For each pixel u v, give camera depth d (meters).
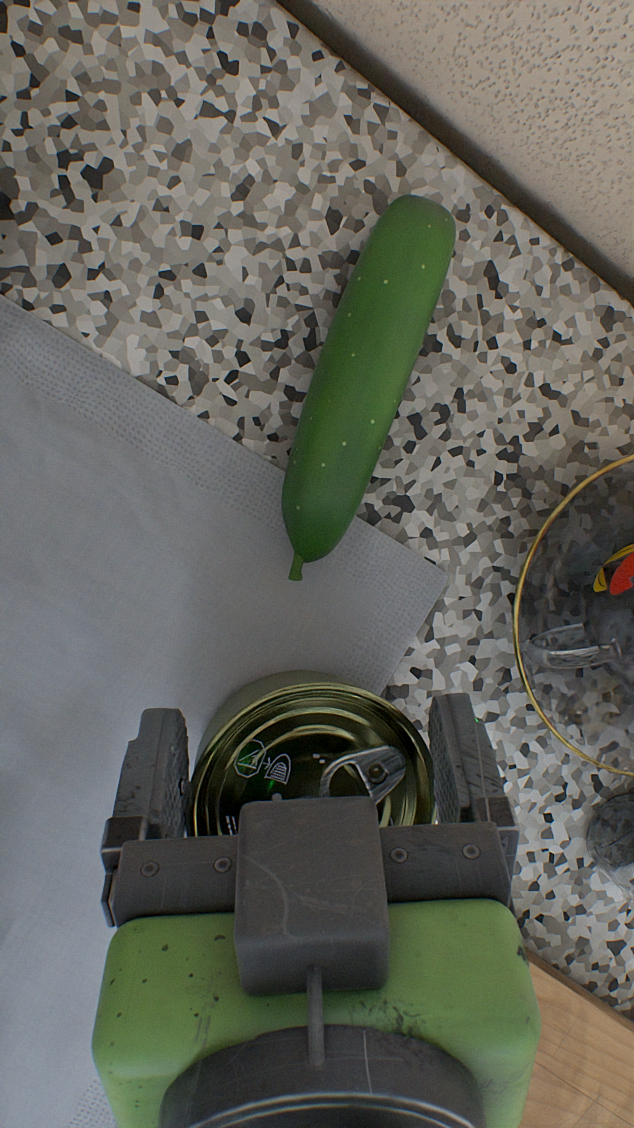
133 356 0.288
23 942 0.300
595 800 0.340
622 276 0.333
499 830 0.226
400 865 0.212
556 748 0.334
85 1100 0.310
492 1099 0.193
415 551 0.314
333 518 0.280
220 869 0.212
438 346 0.308
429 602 0.316
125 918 0.206
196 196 0.287
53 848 0.299
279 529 0.302
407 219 0.276
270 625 0.305
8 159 0.274
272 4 0.286
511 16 0.246
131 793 0.240
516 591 0.301
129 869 0.213
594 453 0.324
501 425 0.316
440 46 0.276
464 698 0.267
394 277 0.273
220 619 0.302
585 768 0.337
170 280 0.288
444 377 0.310
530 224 0.311
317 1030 0.169
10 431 0.282
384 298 0.272
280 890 0.183
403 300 0.273
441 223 0.281
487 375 0.313
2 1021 0.302
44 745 0.295
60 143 0.277
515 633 0.302
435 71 0.289
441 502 0.314
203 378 0.293
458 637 0.321
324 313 0.299
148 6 0.278
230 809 0.272
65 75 0.275
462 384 0.311
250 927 0.176
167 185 0.284
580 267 0.316
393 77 0.307
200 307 0.291
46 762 0.295
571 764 0.336
